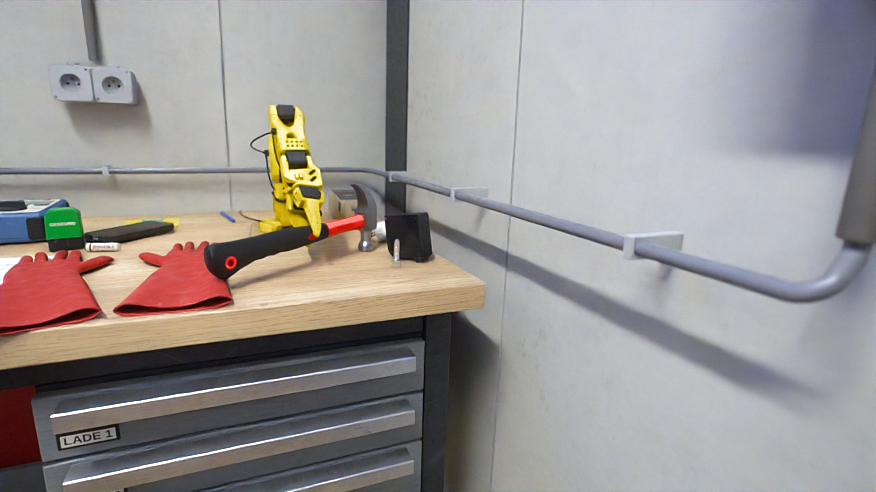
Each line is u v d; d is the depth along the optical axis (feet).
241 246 2.053
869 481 1.111
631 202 1.734
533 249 2.336
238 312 1.845
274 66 3.927
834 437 1.171
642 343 1.725
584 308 2.012
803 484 1.244
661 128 1.590
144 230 2.953
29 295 1.810
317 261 2.555
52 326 1.621
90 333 1.659
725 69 1.370
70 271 2.086
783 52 1.224
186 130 3.777
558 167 2.116
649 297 1.683
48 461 1.841
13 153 3.382
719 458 1.463
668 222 1.589
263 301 1.931
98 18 3.401
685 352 1.556
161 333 1.751
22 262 2.193
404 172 3.699
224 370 2.008
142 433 1.928
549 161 2.174
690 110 1.484
